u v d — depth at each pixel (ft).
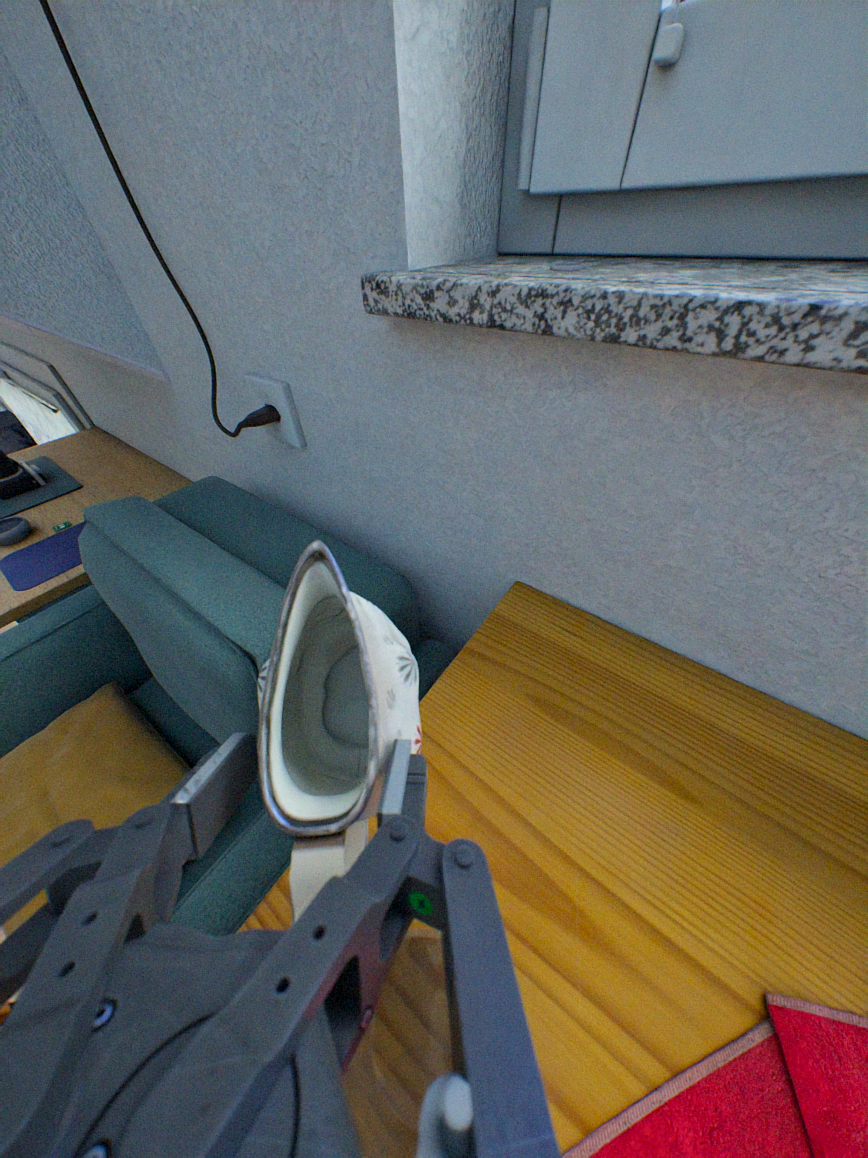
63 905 0.316
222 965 0.237
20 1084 0.172
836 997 0.620
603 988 0.636
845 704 0.900
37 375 4.021
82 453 3.464
